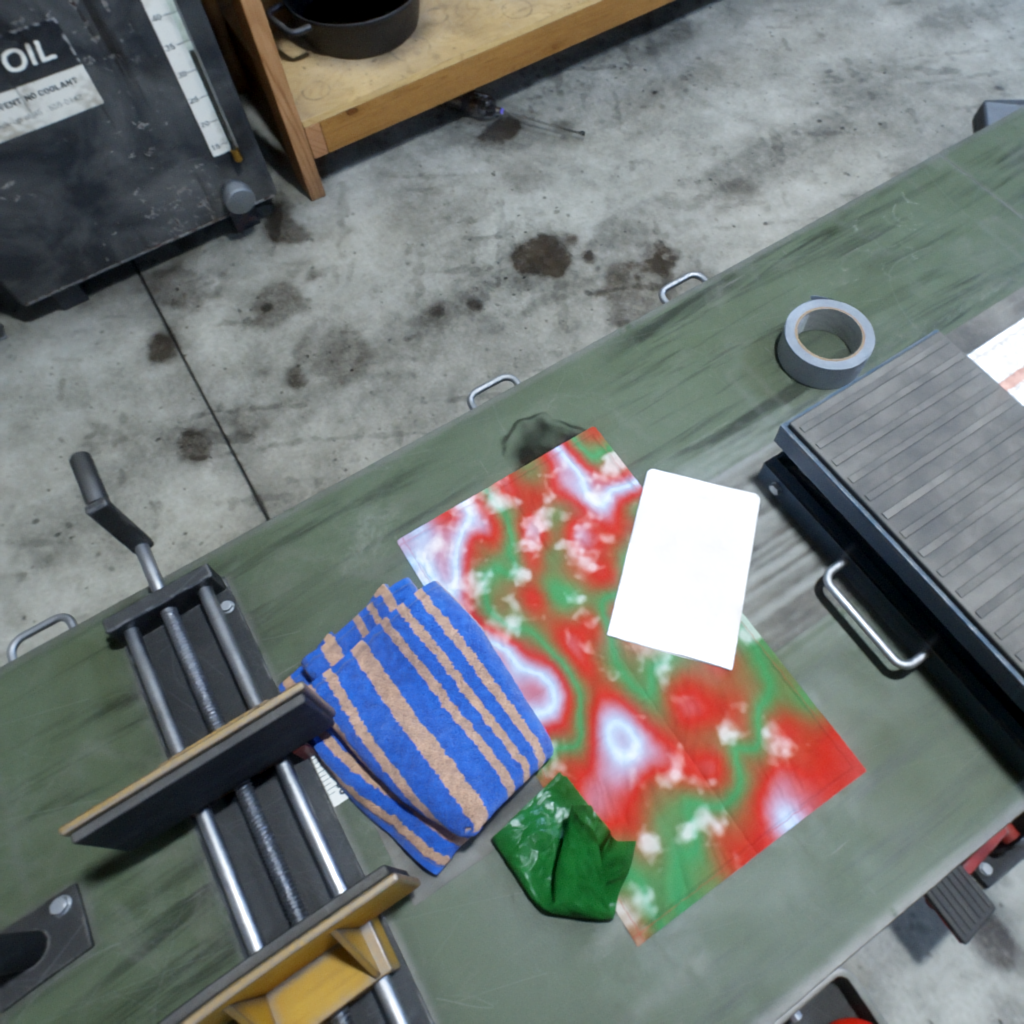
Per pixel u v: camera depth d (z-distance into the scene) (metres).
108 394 1.763
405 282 1.893
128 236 1.805
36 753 0.874
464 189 2.034
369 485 1.019
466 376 1.759
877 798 0.828
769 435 1.037
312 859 0.812
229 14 2.053
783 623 0.918
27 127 1.526
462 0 2.052
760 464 1.016
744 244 1.918
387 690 0.845
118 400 1.754
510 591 0.944
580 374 1.092
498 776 0.794
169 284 1.910
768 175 2.024
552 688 0.889
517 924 0.784
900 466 0.861
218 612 0.907
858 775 0.839
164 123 1.663
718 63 2.237
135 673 0.908
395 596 0.861
